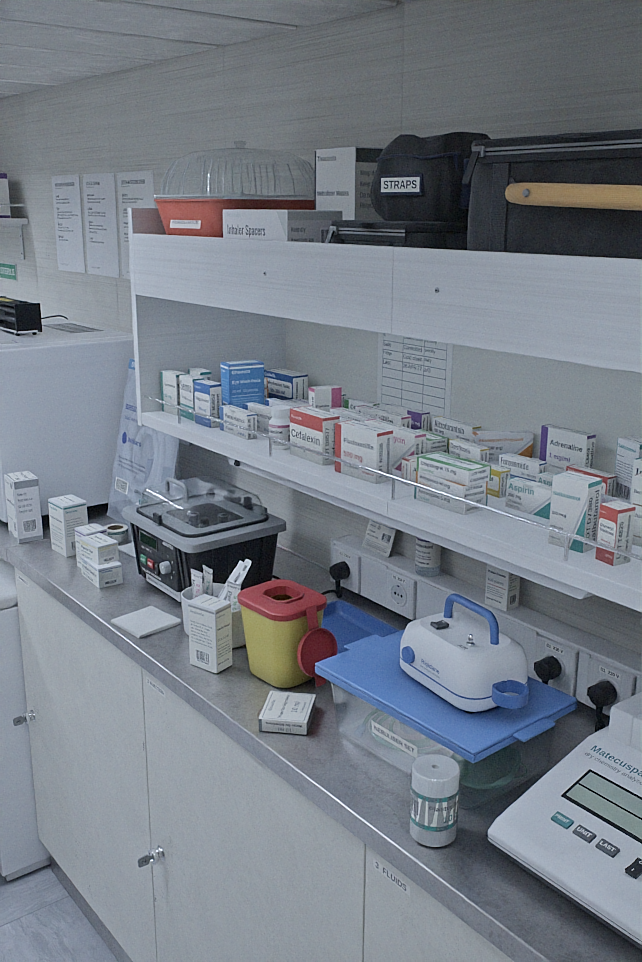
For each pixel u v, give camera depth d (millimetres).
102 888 2231
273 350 2172
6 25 1948
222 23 1915
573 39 1464
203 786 1714
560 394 1590
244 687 1662
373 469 1438
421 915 1258
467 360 1745
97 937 2384
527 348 1151
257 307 1592
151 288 1873
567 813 1207
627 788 1222
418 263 1274
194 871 1806
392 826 1291
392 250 1310
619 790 1219
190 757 1737
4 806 2494
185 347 2030
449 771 1238
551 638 1622
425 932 1257
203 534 1922
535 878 1192
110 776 2071
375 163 1671
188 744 1735
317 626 1623
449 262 1229
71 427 2503
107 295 2889
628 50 1394
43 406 2443
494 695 1308
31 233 3276
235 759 1600
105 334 2640
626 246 1060
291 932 1545
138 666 1855
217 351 2081
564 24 1472
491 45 1590
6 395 2378
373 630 1871
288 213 1544
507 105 1584
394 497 1412
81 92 2803
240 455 1714
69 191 2974
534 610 1723
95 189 2830
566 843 1167
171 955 1964
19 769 2497
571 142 1090
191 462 2645
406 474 1483
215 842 1713
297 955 1542
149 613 1943
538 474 1398
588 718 1567
